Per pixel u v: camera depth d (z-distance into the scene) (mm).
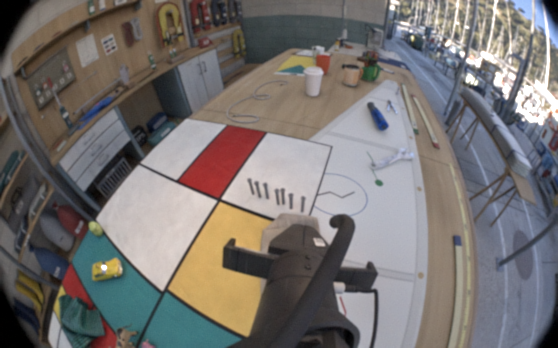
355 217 434
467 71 3911
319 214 445
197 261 365
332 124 695
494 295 614
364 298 305
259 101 836
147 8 1164
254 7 2573
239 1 2406
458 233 366
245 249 162
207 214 448
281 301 92
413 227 400
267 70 1153
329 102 817
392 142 623
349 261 363
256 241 402
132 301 273
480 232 1041
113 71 1192
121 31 1045
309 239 207
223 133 674
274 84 972
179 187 508
